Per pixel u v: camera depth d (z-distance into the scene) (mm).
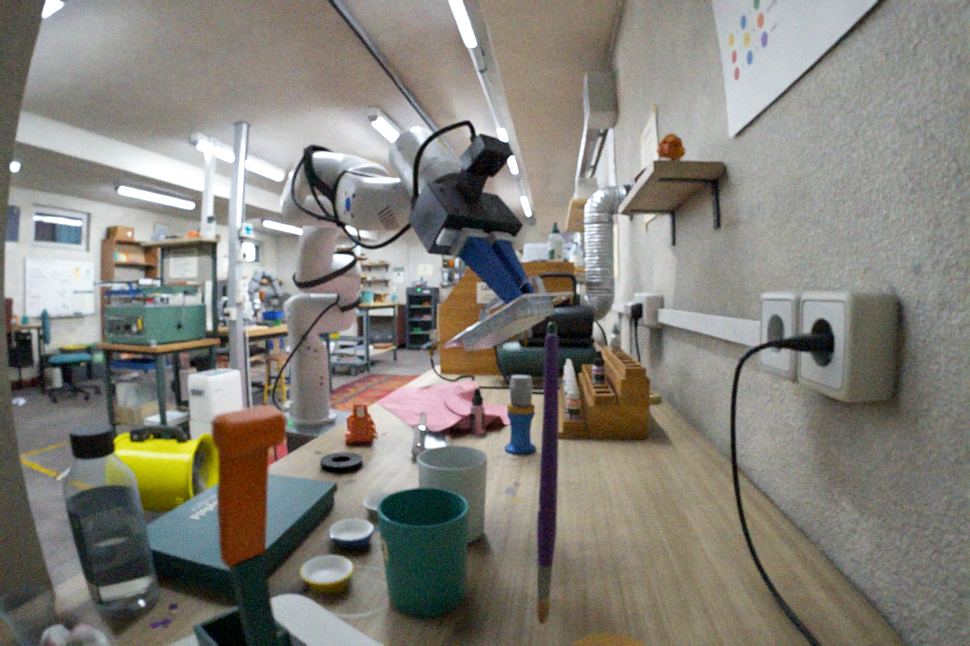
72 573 1137
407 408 944
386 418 867
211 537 338
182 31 1736
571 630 277
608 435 724
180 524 351
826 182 355
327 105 2847
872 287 294
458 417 875
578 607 304
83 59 1738
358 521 420
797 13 347
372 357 7326
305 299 1052
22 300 3761
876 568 248
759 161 499
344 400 4213
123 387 2616
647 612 289
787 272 445
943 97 191
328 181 782
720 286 664
